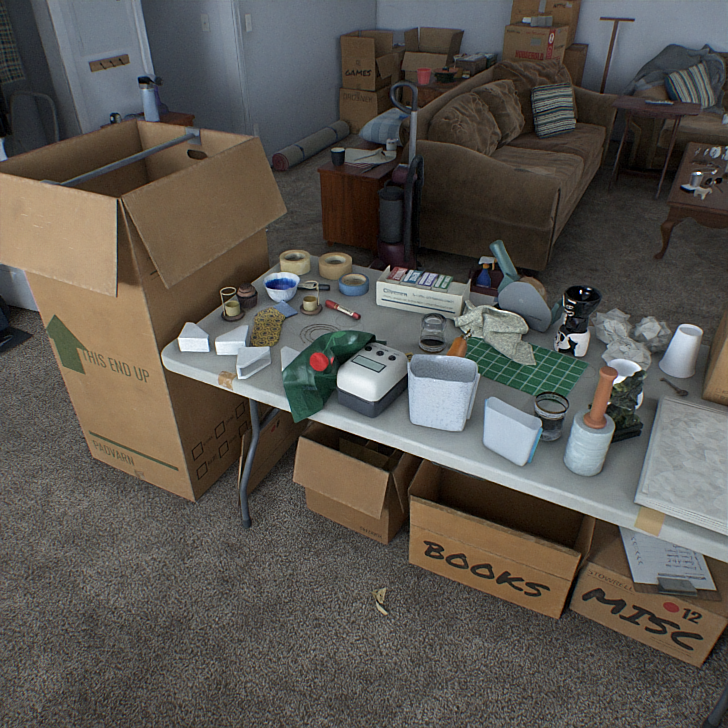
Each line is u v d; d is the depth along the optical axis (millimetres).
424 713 1654
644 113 4441
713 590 1666
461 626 1861
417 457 2019
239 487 2161
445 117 3522
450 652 1792
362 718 1644
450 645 1810
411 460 1986
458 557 1911
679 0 5167
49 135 4171
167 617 1894
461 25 6043
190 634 1847
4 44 3478
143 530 2160
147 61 3881
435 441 1446
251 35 4717
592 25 5544
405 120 3477
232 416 2323
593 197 4731
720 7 5069
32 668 1762
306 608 1916
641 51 5478
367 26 6259
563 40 5147
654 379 1636
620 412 1396
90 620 1881
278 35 5011
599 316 1745
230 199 1889
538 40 5002
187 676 1740
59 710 1668
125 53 3737
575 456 1338
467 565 1913
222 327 1859
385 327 1853
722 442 1388
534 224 3338
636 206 4575
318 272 2146
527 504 2070
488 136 3746
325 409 1543
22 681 1731
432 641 1826
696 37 5246
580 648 1803
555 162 3935
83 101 3548
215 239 1832
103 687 1717
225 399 2250
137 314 1804
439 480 2178
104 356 2007
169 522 2186
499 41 5963
